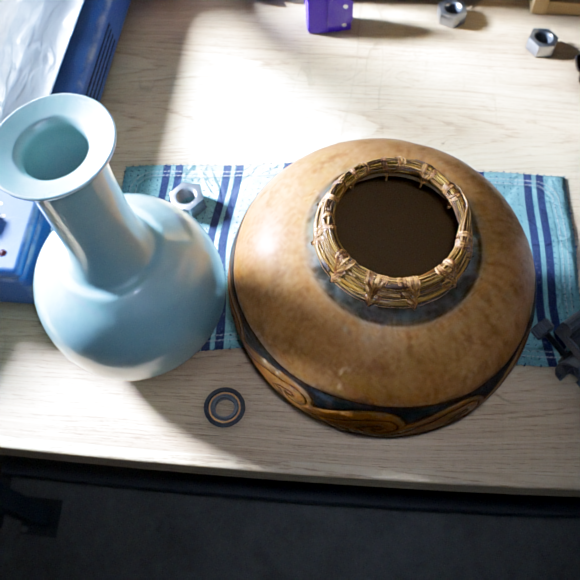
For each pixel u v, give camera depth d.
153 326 0.503
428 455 0.559
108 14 0.728
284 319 0.457
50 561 1.378
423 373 0.442
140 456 0.566
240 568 1.363
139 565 1.371
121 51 0.778
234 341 0.608
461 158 0.691
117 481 1.252
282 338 0.459
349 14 0.756
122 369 0.524
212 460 0.563
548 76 0.739
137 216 0.503
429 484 0.554
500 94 0.728
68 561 1.378
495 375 0.465
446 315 0.443
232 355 0.604
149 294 0.499
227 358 0.603
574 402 0.573
